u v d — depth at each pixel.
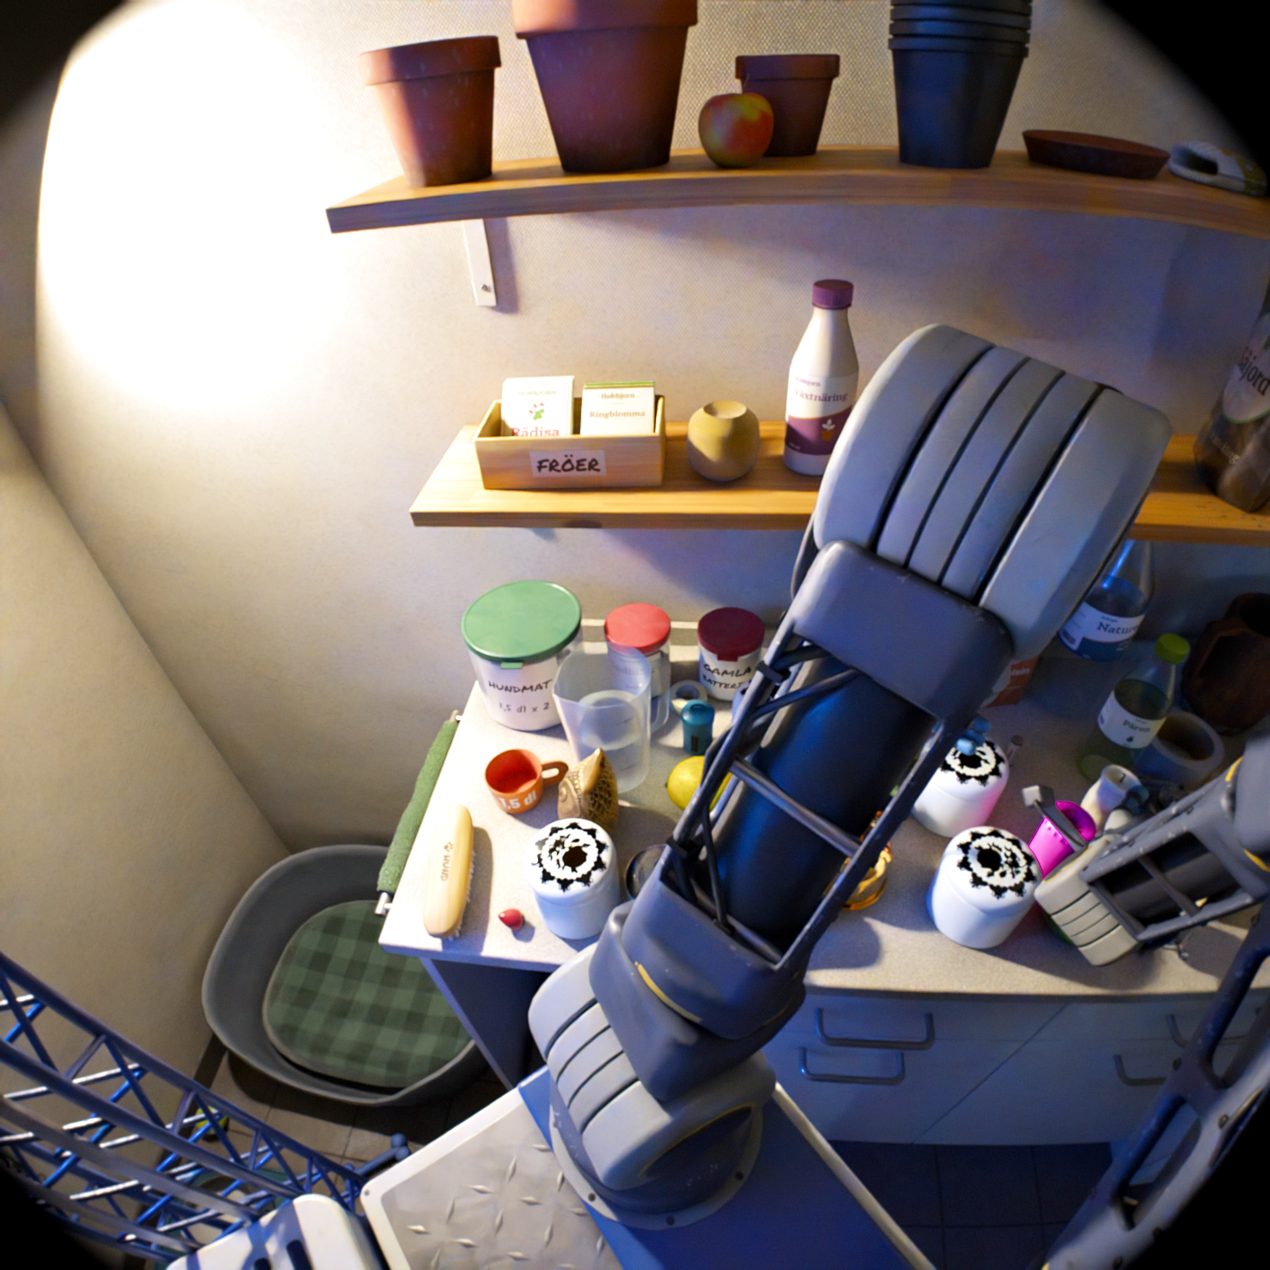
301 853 1.636
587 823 0.761
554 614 0.950
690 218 0.713
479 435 0.743
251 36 0.623
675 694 1.001
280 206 0.744
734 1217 0.452
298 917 1.694
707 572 1.022
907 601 0.239
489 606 0.973
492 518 0.745
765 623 1.073
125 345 0.879
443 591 1.111
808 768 0.279
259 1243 0.431
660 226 0.722
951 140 0.495
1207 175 0.517
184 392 0.921
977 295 0.723
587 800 0.777
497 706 0.974
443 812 0.857
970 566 0.221
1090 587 0.215
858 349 0.782
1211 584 0.917
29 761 1.039
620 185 0.518
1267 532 0.629
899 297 0.737
